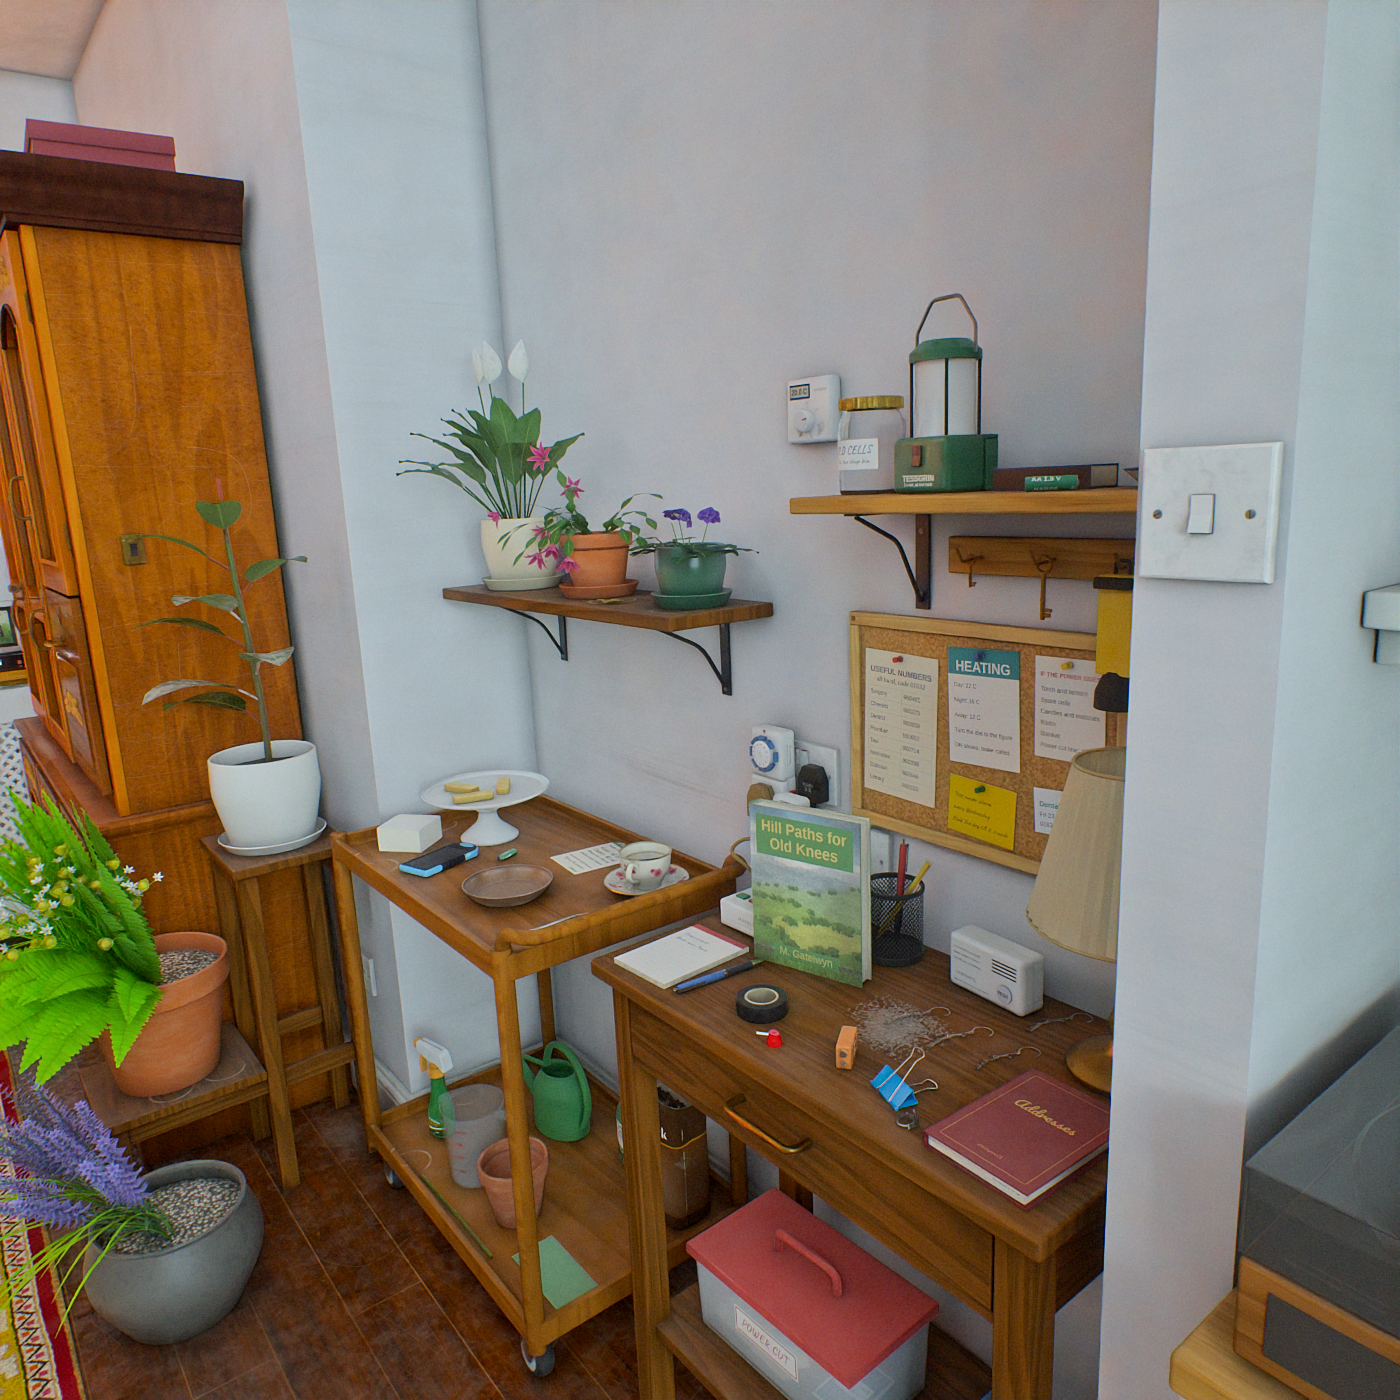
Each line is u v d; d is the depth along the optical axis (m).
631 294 1.721
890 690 1.389
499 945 1.422
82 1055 2.670
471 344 2.047
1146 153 1.020
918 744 1.366
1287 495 0.634
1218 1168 0.744
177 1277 1.677
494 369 1.855
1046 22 1.079
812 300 1.402
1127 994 0.780
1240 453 0.643
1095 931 0.973
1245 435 0.648
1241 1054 0.716
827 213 1.356
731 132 1.473
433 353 2.002
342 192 1.858
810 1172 1.113
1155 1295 0.804
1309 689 0.688
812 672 1.523
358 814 2.170
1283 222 0.611
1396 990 0.884
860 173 1.303
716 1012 1.238
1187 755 0.712
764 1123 1.166
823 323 1.393
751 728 1.657
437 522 2.054
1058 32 1.070
